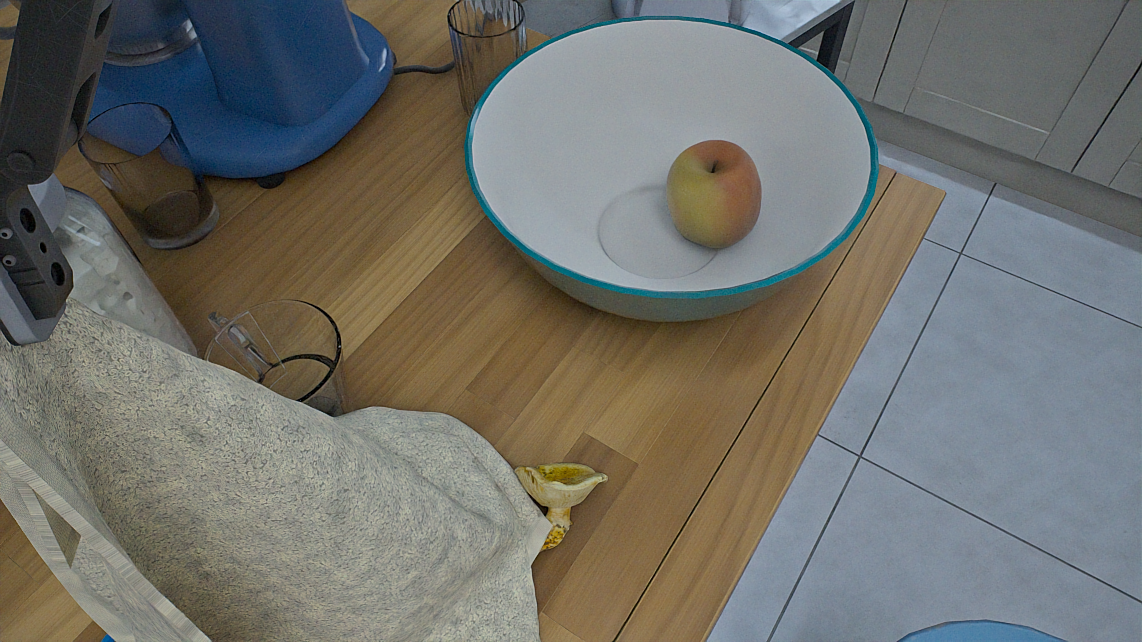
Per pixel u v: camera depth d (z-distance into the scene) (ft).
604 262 2.054
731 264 2.024
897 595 4.527
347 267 2.133
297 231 2.212
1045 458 4.997
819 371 1.912
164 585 1.099
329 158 2.381
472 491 1.530
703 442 1.809
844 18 3.910
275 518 1.037
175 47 2.499
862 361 5.443
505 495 1.597
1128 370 5.356
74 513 0.707
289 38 2.124
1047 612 4.456
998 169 6.297
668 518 1.706
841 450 5.059
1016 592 4.523
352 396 1.899
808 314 2.010
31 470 0.663
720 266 2.032
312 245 2.181
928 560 4.640
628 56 2.188
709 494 1.736
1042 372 5.362
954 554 4.657
